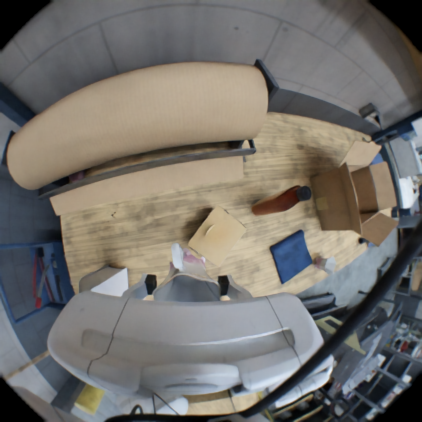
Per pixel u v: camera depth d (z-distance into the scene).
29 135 0.136
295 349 0.062
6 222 0.316
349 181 0.304
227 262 0.454
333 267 0.437
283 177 0.508
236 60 0.282
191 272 0.134
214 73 0.189
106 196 0.336
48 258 0.420
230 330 0.082
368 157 0.367
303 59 0.249
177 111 0.210
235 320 0.091
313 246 0.501
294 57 0.249
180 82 0.184
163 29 0.159
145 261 0.423
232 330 0.082
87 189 0.315
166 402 0.212
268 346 0.070
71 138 0.178
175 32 0.174
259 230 0.477
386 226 0.314
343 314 1.038
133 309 0.089
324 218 0.487
